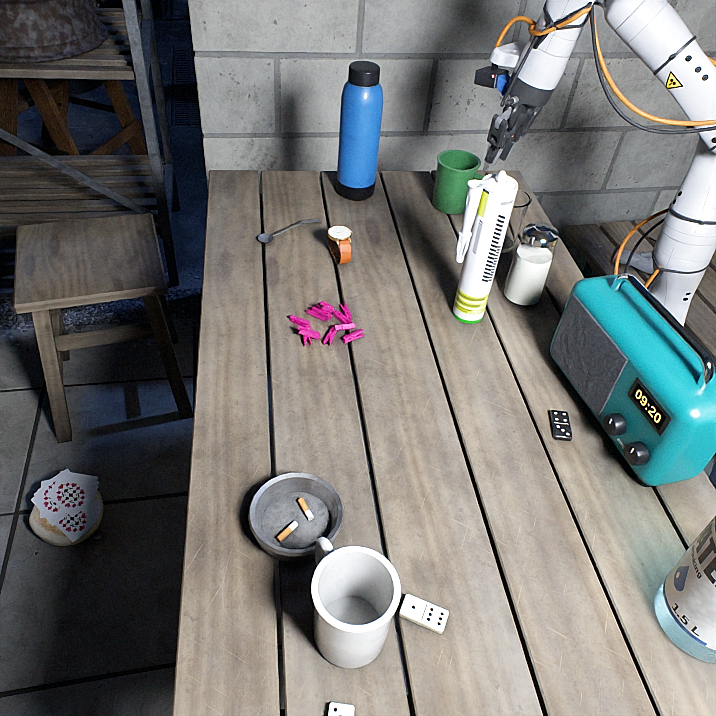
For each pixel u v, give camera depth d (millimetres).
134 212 2122
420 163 1870
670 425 745
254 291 1058
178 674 634
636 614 712
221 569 713
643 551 768
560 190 2022
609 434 829
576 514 798
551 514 793
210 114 1668
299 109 1699
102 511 1538
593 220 2130
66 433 1707
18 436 1728
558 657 671
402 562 732
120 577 1471
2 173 2238
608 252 1753
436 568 730
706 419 725
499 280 1128
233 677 636
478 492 811
